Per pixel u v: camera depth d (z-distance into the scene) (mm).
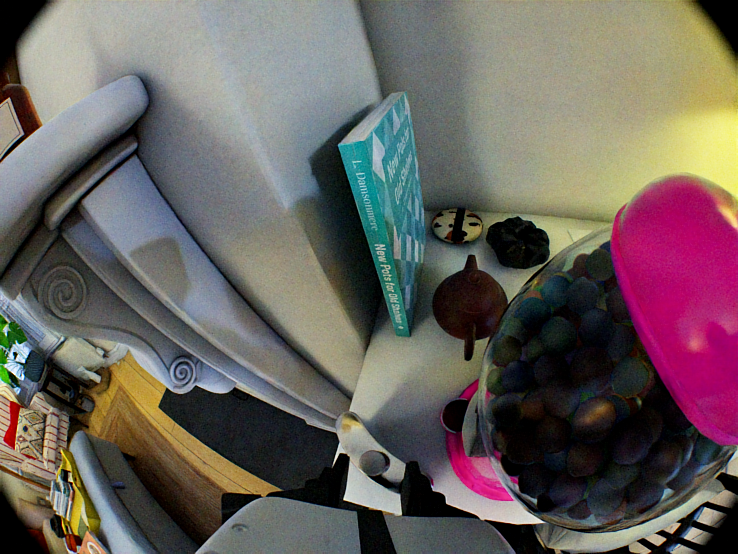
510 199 410
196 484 799
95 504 308
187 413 1082
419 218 342
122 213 135
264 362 322
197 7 55
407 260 270
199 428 1015
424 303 345
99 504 316
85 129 60
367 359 309
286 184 152
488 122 318
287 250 193
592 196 339
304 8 123
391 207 198
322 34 156
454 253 393
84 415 1103
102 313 159
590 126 253
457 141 359
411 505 98
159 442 962
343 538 51
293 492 92
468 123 329
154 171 151
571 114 254
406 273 268
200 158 136
